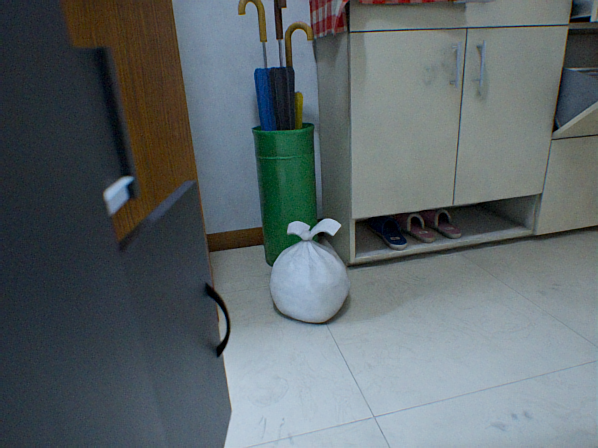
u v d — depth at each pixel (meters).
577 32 1.489
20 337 0.150
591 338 0.987
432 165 1.305
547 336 1.006
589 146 1.424
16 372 0.146
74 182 0.205
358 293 1.256
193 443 0.452
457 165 1.326
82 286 0.203
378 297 1.227
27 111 0.168
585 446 0.713
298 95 1.310
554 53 1.267
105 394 0.218
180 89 0.907
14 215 0.153
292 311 1.108
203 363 0.508
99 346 0.216
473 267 1.368
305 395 0.873
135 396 0.262
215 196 1.545
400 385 0.884
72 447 0.179
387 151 1.252
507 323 1.067
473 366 0.924
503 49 1.224
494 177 1.376
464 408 0.813
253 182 1.560
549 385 0.854
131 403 0.254
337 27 1.078
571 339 0.989
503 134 1.326
